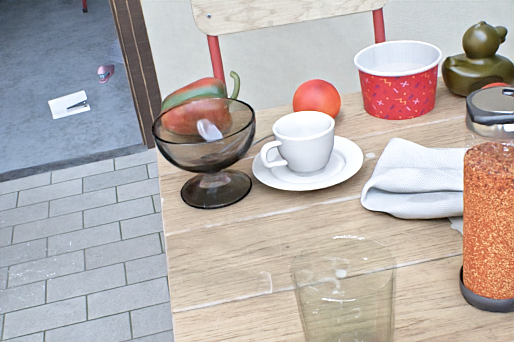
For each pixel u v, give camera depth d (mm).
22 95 3082
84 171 2435
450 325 579
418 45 918
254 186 797
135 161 2448
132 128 2669
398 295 617
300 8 1420
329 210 739
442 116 878
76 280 1926
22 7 4242
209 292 653
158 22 2280
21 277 1970
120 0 2257
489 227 547
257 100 2216
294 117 802
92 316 1792
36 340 1743
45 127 2776
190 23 2211
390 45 931
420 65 927
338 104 887
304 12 1423
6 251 2087
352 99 950
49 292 1897
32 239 2123
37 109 2934
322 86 878
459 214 682
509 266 561
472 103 521
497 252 555
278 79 2134
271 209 754
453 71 888
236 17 1416
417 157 780
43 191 2356
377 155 819
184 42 2262
